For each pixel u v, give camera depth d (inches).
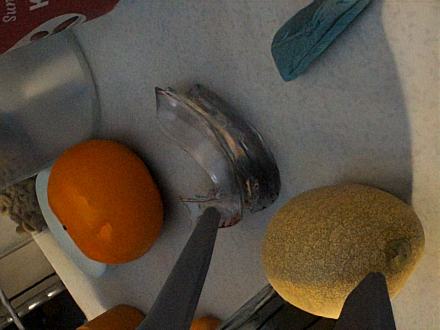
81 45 13.21
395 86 7.68
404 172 8.17
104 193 12.16
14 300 58.49
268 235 8.23
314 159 9.36
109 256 12.64
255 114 9.92
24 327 22.11
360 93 8.14
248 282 12.36
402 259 7.52
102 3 9.74
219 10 9.48
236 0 9.11
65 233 16.48
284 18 8.56
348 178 9.00
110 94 13.21
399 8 7.17
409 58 7.36
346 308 5.32
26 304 55.55
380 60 7.68
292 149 9.63
